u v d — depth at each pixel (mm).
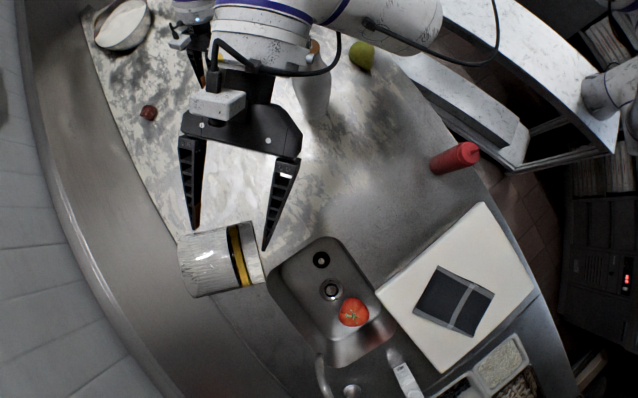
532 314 660
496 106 1349
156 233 597
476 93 1350
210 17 464
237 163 668
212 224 661
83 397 228
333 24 255
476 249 636
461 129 1453
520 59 765
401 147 675
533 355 654
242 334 650
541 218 1581
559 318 1553
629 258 951
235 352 580
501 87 1618
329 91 528
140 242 517
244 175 667
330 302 804
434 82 1349
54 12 522
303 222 664
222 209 663
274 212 322
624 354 1189
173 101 673
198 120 260
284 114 270
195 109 194
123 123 670
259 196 666
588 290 1235
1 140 285
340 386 646
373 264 662
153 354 360
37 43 409
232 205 664
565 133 1502
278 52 218
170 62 678
